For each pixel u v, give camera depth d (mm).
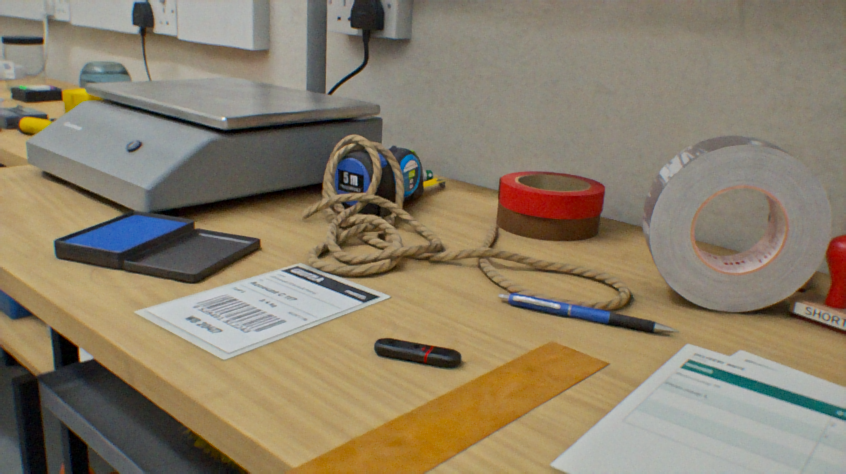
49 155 913
